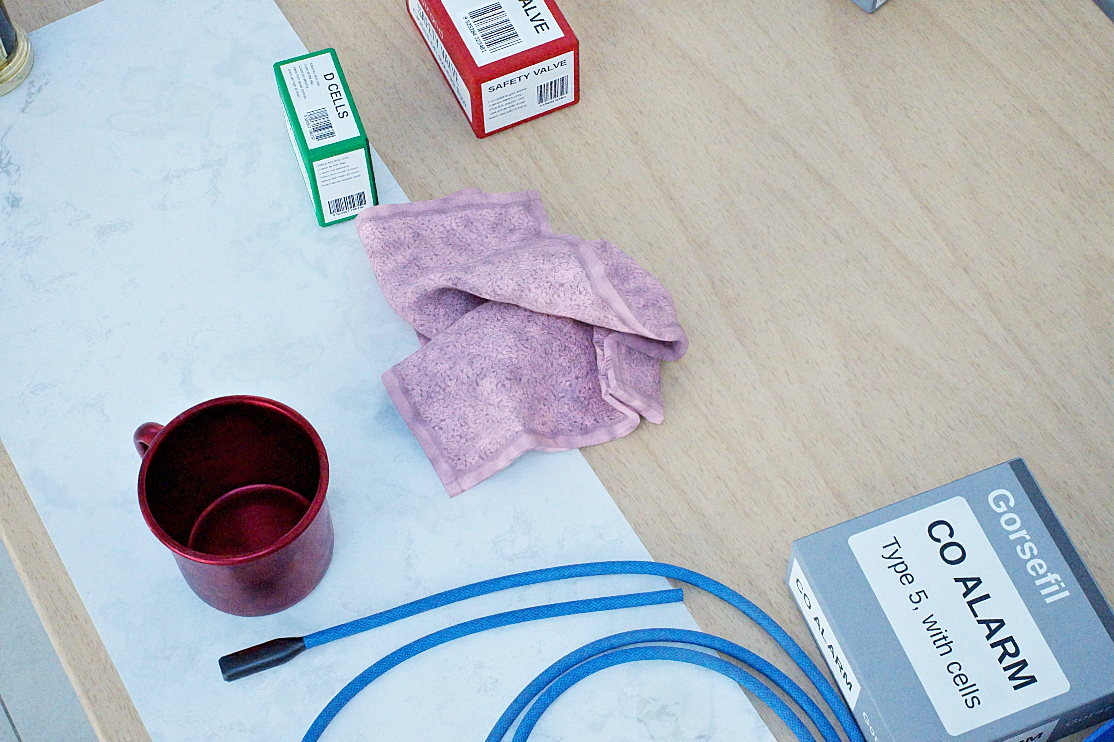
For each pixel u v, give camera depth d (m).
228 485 0.978
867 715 0.889
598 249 1.020
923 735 0.865
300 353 1.024
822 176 1.081
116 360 1.024
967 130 1.096
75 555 0.966
